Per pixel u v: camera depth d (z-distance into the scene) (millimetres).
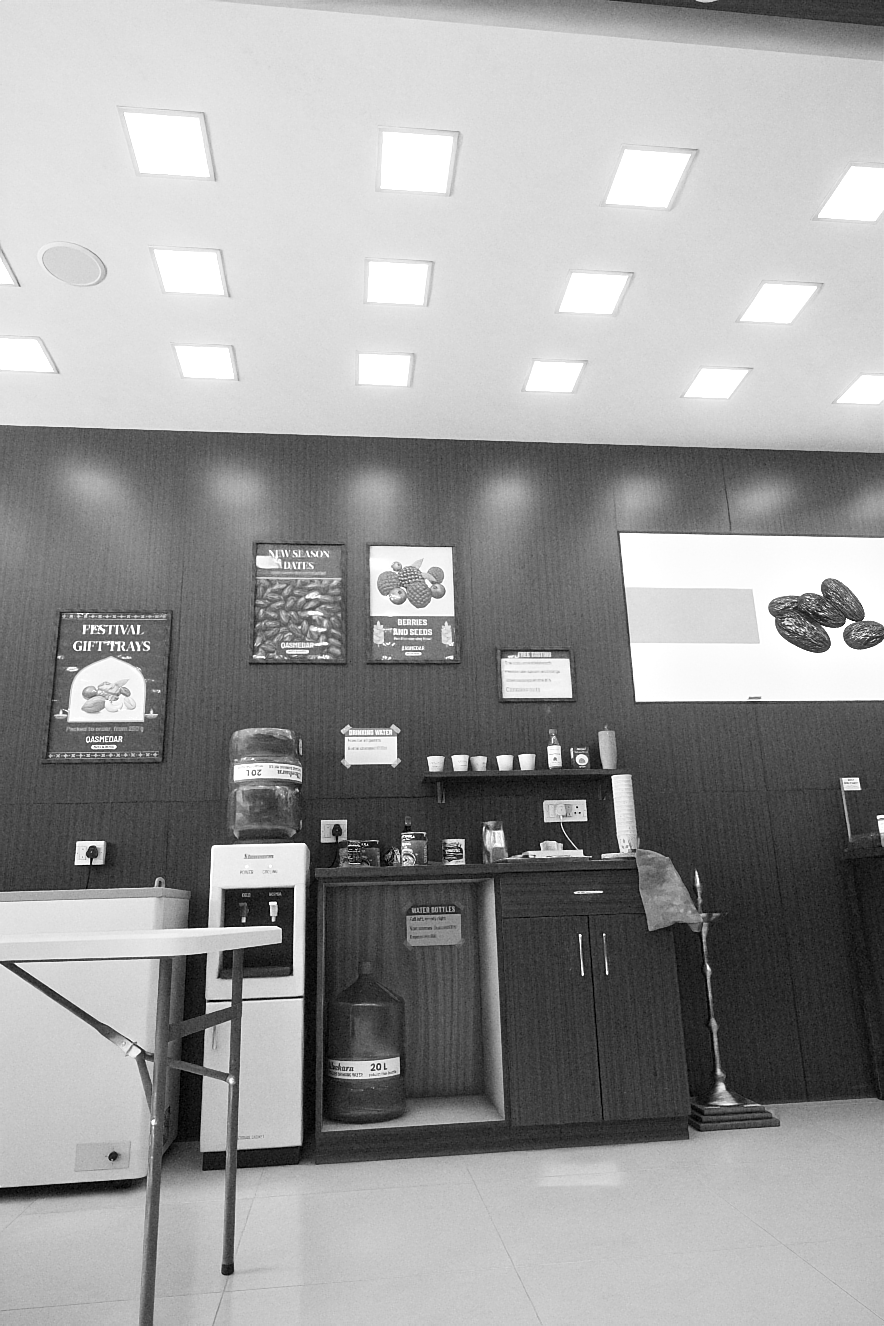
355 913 3273
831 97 2300
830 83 2260
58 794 3282
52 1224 2228
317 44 2113
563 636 3702
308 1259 1947
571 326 3175
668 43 2140
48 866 3206
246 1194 2416
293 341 3206
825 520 4016
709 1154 2647
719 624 3803
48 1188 2534
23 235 2670
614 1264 1864
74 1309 1735
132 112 2269
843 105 2324
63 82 2187
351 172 2482
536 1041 2807
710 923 3428
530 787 3499
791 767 3653
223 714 3440
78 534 3581
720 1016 3332
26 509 3586
